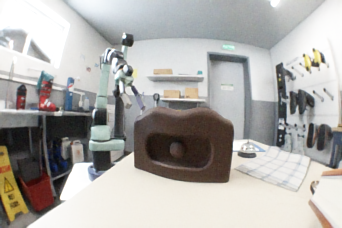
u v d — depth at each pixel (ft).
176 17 6.034
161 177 0.917
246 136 7.859
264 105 7.409
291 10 3.074
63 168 3.378
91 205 0.464
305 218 0.235
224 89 8.528
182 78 7.539
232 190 0.697
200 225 0.431
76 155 4.131
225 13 5.174
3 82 1.290
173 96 7.197
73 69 5.223
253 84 7.529
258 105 7.469
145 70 8.368
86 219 0.360
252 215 0.428
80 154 4.349
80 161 4.310
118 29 6.861
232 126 0.818
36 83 2.966
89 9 4.468
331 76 2.032
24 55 2.256
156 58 8.297
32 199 1.340
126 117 8.464
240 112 8.375
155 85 8.270
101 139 1.642
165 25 6.808
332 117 2.120
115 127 1.979
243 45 7.619
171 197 0.661
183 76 7.124
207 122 0.841
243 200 0.568
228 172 0.808
